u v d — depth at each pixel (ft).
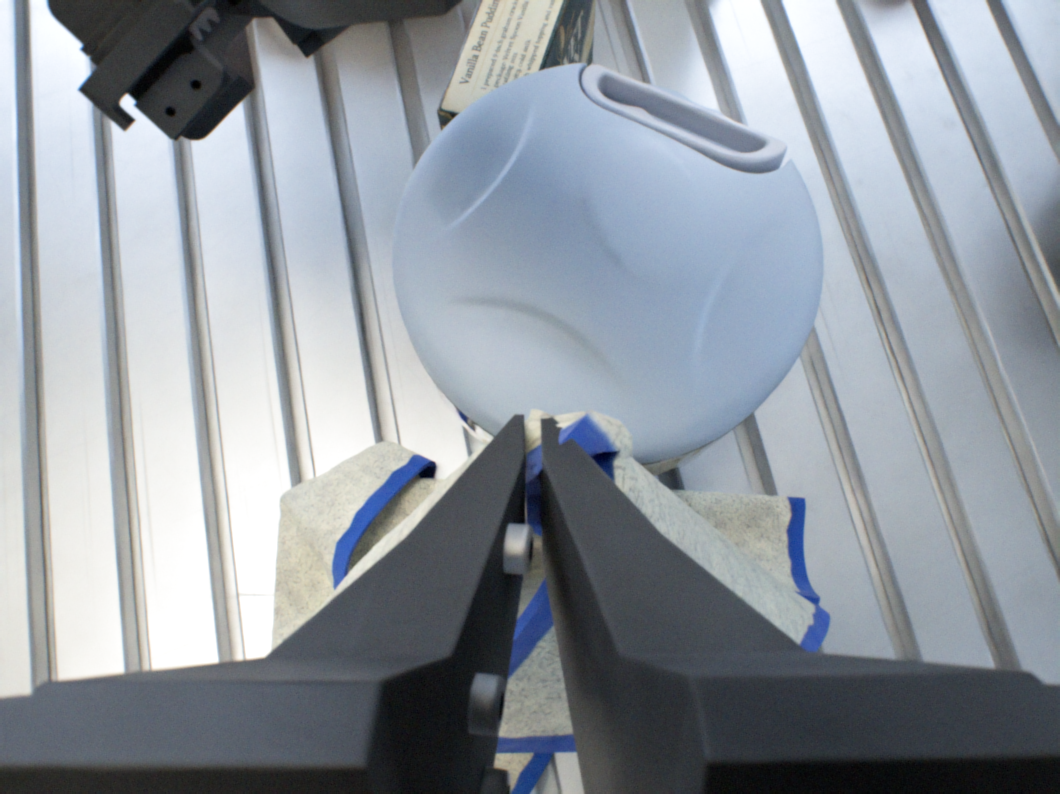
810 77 1.322
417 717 0.202
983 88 1.314
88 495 1.140
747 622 0.250
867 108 1.305
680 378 0.718
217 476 1.186
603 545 0.292
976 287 1.216
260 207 1.277
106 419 1.171
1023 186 1.263
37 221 1.261
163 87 0.853
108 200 1.315
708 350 0.724
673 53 1.337
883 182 1.267
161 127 0.870
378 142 1.294
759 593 0.746
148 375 1.189
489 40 0.998
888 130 1.338
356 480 1.065
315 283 1.227
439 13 0.265
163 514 1.132
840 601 1.091
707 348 0.725
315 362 1.192
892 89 1.315
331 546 1.020
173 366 1.192
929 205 1.273
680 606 0.258
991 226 1.244
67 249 1.247
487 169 0.773
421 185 0.787
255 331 1.206
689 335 0.719
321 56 1.388
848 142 1.287
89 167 1.287
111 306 1.251
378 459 1.088
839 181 1.287
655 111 0.841
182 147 1.341
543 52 0.989
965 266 1.226
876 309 1.250
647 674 0.205
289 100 1.318
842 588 1.096
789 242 0.759
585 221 0.731
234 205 1.265
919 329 1.198
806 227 0.771
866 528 1.152
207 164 1.286
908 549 1.109
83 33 0.855
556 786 1.067
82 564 1.113
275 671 0.191
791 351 0.746
